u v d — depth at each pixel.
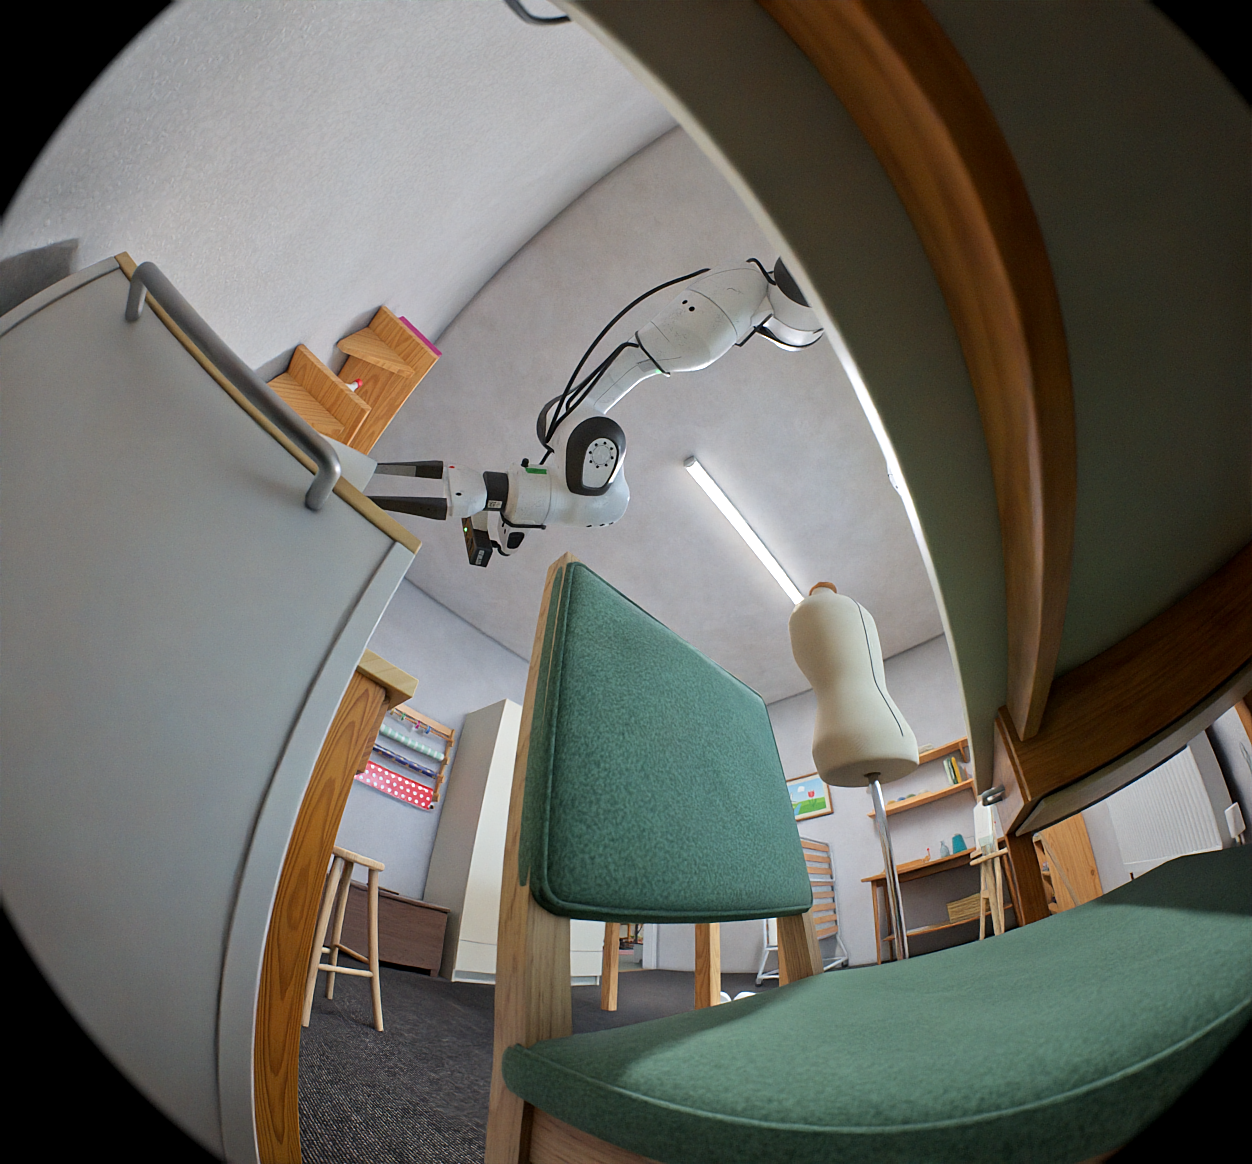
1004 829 0.523
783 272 0.469
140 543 0.124
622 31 0.063
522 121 0.550
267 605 0.192
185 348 0.163
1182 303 0.082
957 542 0.201
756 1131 0.055
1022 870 0.463
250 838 0.125
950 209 0.077
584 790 0.281
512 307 1.861
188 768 0.113
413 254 0.795
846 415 2.246
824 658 1.160
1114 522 0.183
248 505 0.198
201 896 0.083
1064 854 1.449
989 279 0.083
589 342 2.009
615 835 0.273
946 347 0.133
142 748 0.093
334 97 0.184
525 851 0.231
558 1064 0.113
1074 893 1.140
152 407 0.138
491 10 0.193
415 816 2.374
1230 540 0.180
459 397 2.194
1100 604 0.240
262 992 0.180
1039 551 0.147
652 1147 0.058
